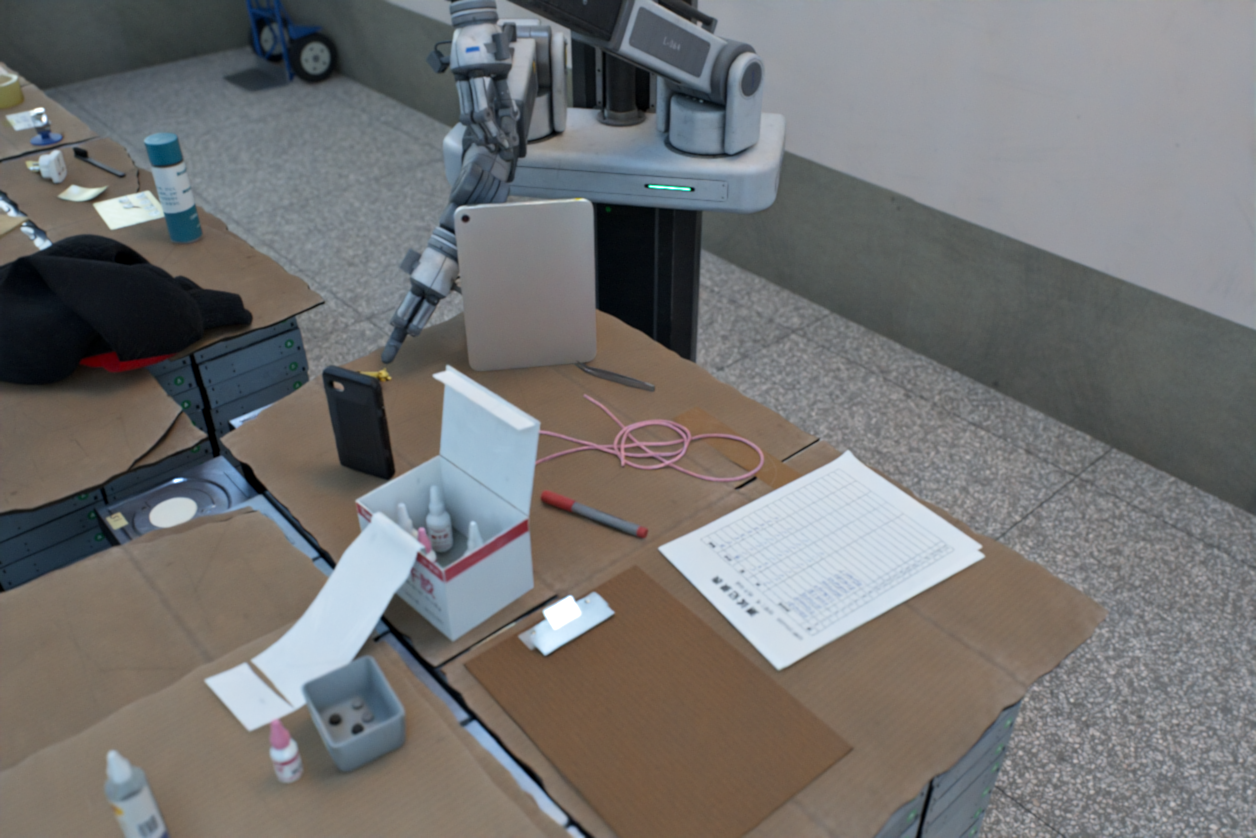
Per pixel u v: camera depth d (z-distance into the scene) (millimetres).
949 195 3052
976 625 1108
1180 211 2573
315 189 4410
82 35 5443
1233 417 2669
